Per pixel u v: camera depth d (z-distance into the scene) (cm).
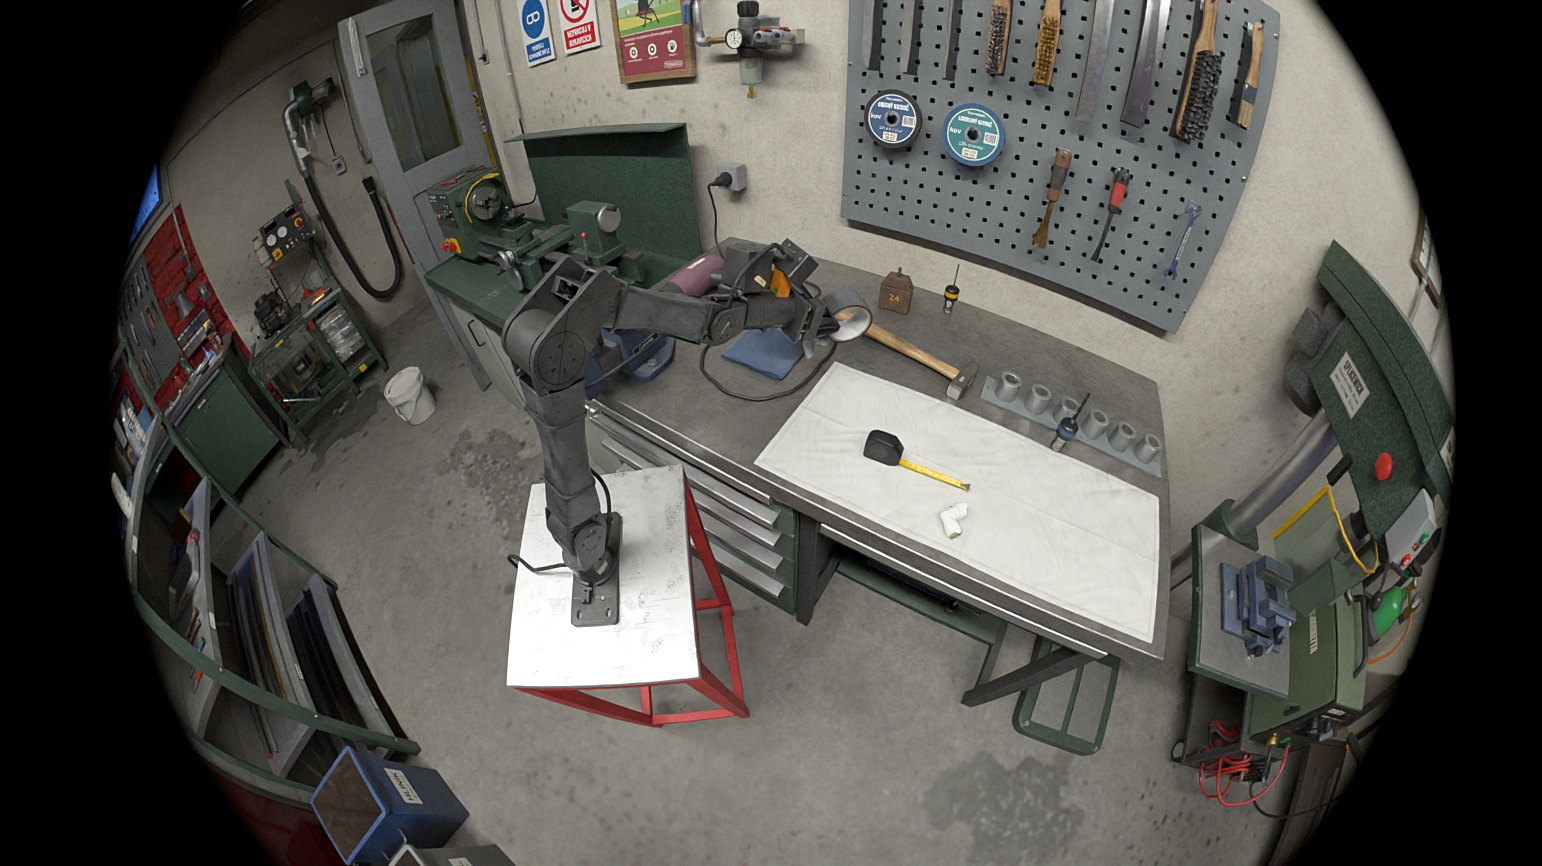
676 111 103.8
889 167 84.5
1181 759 72.4
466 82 129.2
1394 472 16.8
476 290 129.9
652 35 87.1
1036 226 75.0
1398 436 16.6
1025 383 78.7
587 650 52.3
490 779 88.9
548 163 133.4
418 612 125.0
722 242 121.6
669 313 48.7
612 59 99.4
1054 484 62.3
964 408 74.3
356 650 108.5
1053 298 85.3
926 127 74.1
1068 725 94.9
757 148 100.8
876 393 77.1
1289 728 39.1
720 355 85.3
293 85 112.4
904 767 98.4
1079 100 54.0
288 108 112.5
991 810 85.5
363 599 124.2
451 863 51.0
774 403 76.0
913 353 81.9
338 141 172.3
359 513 153.3
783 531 83.2
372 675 103.5
